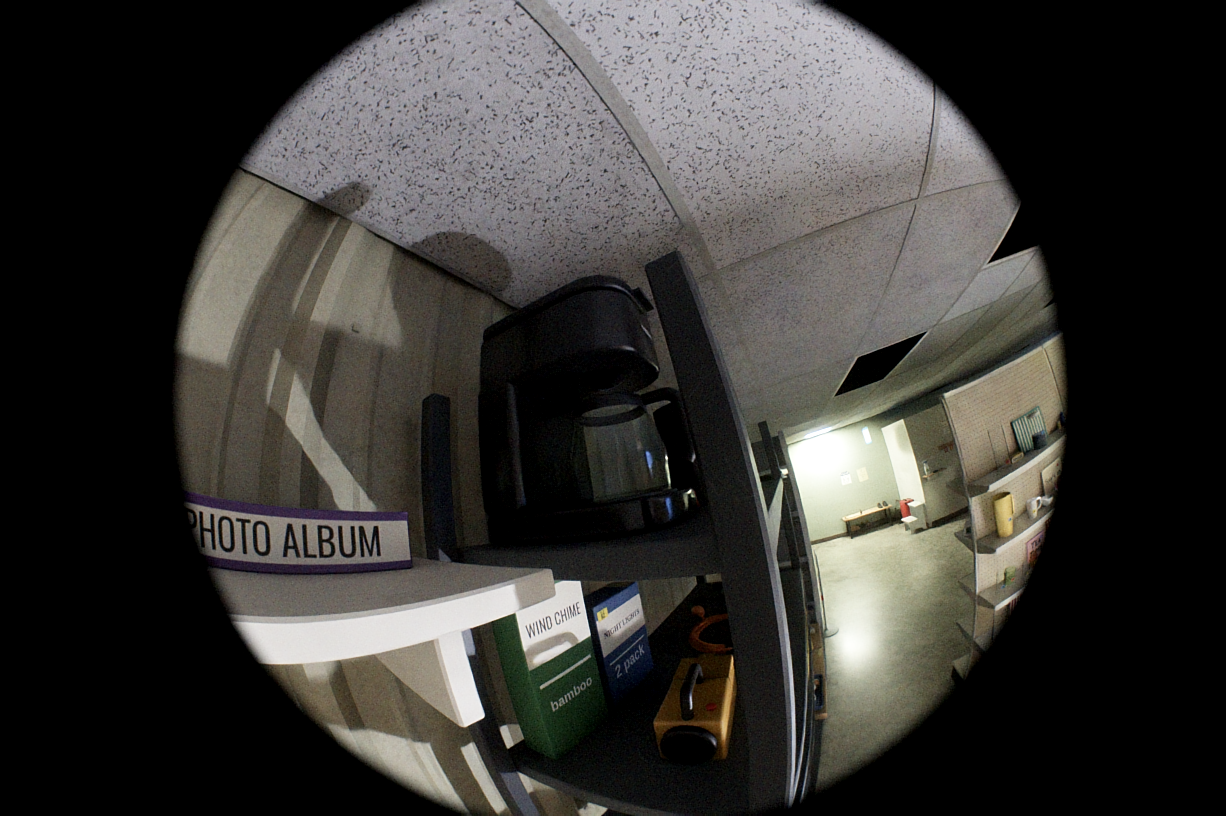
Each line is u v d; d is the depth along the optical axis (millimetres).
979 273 707
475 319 574
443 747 209
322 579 110
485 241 490
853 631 2002
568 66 240
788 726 102
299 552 116
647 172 419
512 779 190
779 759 92
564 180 411
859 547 4272
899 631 1595
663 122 336
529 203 438
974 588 767
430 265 523
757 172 428
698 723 221
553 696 279
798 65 227
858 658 1563
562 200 447
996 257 592
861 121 294
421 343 467
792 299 844
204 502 66
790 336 1095
